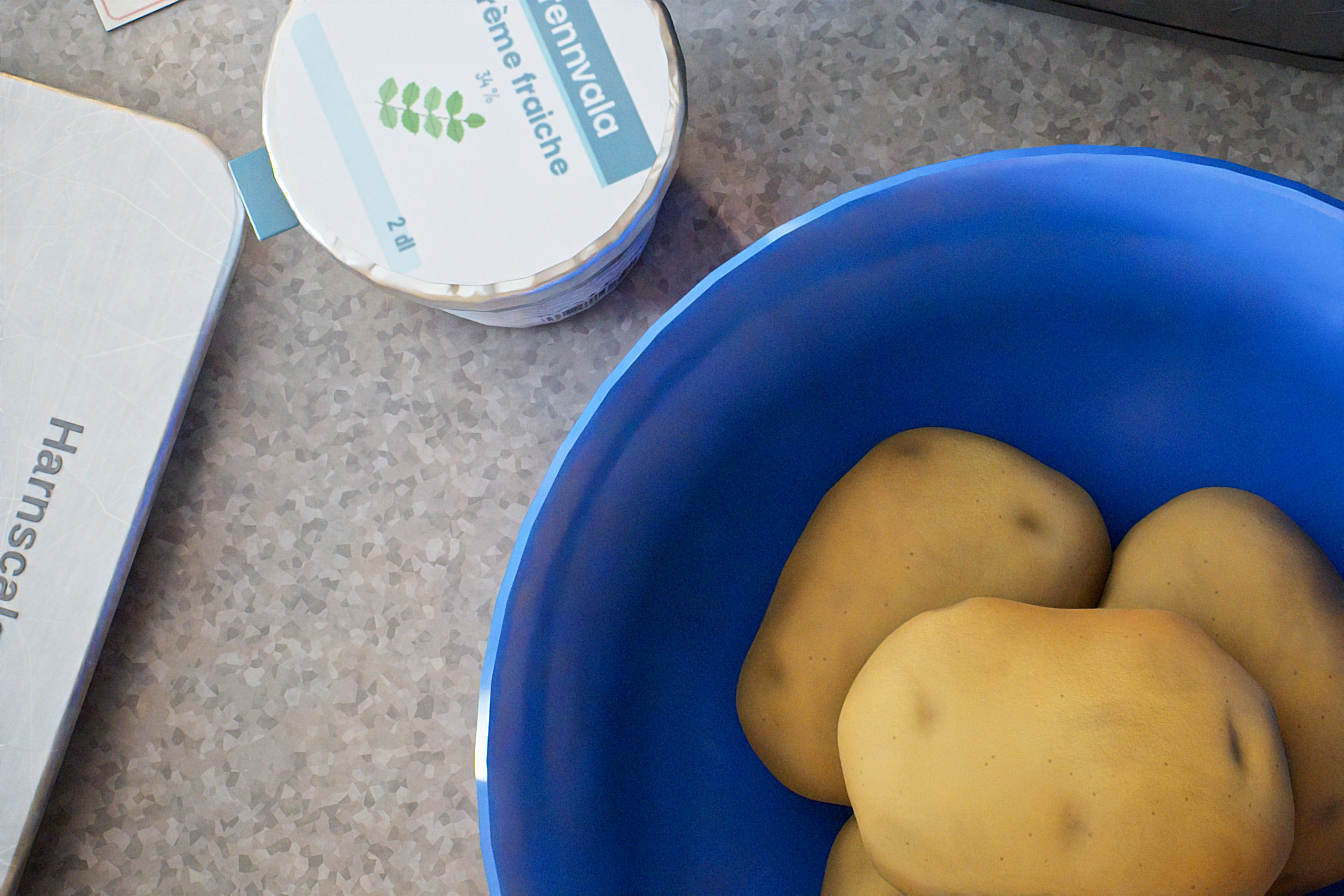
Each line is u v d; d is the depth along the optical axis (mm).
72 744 483
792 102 508
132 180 487
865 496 438
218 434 495
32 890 477
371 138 432
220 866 478
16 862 461
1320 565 440
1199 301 449
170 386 479
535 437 494
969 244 435
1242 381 463
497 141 432
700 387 429
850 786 409
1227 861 391
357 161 431
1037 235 435
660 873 446
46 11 513
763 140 507
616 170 431
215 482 493
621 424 414
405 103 433
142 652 486
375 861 478
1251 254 432
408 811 480
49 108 490
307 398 496
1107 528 480
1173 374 467
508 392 496
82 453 476
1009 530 436
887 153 506
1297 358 451
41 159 488
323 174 431
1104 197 425
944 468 439
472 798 480
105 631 471
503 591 403
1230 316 450
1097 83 509
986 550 433
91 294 482
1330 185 504
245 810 480
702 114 508
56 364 480
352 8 437
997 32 511
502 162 431
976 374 469
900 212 421
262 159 437
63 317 482
